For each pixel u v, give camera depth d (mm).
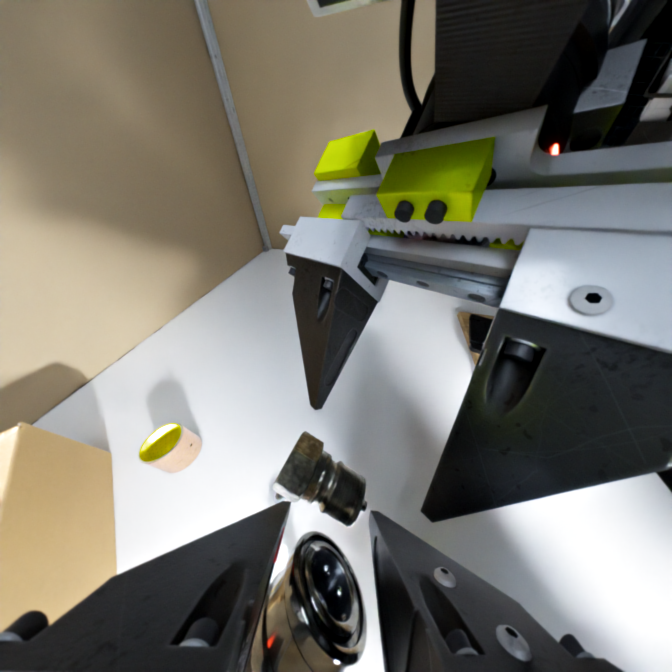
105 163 326
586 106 57
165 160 410
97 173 319
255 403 326
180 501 234
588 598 197
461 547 218
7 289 254
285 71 485
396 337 458
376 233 81
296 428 300
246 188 647
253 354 400
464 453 51
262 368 376
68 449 217
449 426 315
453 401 347
